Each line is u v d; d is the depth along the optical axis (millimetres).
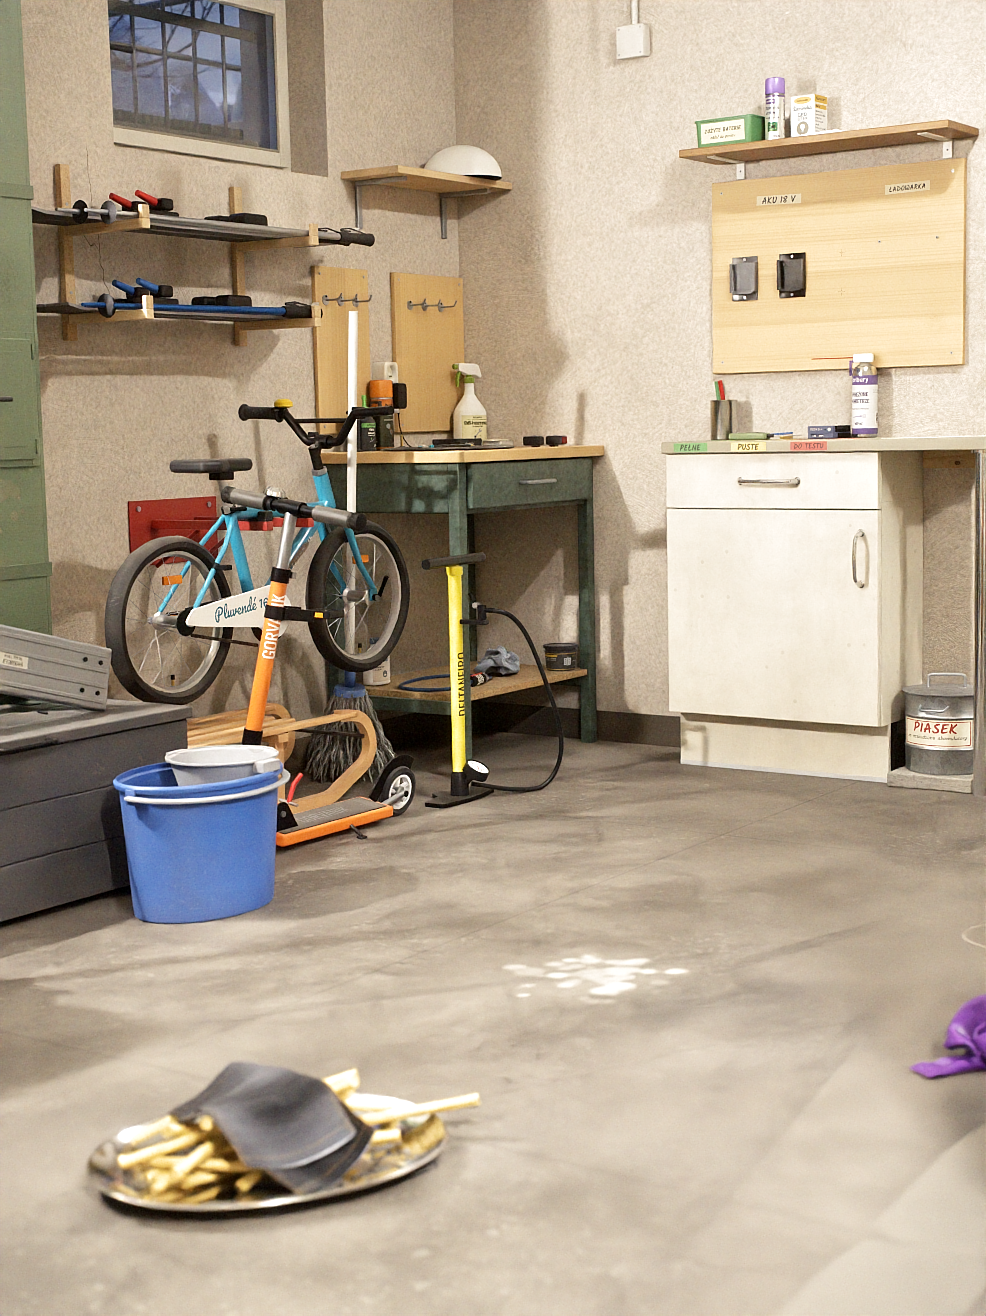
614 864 4103
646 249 5433
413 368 5613
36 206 4446
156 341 4780
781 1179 2390
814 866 4046
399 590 5067
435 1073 2806
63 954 3492
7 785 3641
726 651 5100
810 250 5132
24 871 3686
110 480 4675
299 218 5196
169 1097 2731
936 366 4992
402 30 5522
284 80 5286
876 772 4966
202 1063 2874
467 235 5769
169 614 4600
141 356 4740
